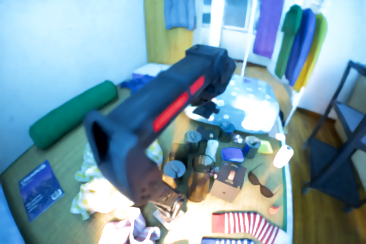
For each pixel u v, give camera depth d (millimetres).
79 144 718
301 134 1585
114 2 1016
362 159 964
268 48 1108
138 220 409
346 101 1533
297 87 1124
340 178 842
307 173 1135
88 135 160
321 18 683
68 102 767
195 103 395
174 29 1427
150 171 168
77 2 726
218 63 250
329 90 1610
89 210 447
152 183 184
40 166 568
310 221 785
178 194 377
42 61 683
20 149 661
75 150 683
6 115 542
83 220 422
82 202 408
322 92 1685
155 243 395
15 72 537
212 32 2121
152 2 1306
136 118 150
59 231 369
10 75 513
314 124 1764
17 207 384
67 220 408
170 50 1597
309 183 897
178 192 384
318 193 956
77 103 790
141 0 1295
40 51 645
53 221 391
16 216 353
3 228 239
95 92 893
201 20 1514
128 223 436
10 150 591
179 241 404
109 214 457
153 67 1618
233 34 3648
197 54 243
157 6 1320
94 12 894
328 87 1598
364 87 1053
